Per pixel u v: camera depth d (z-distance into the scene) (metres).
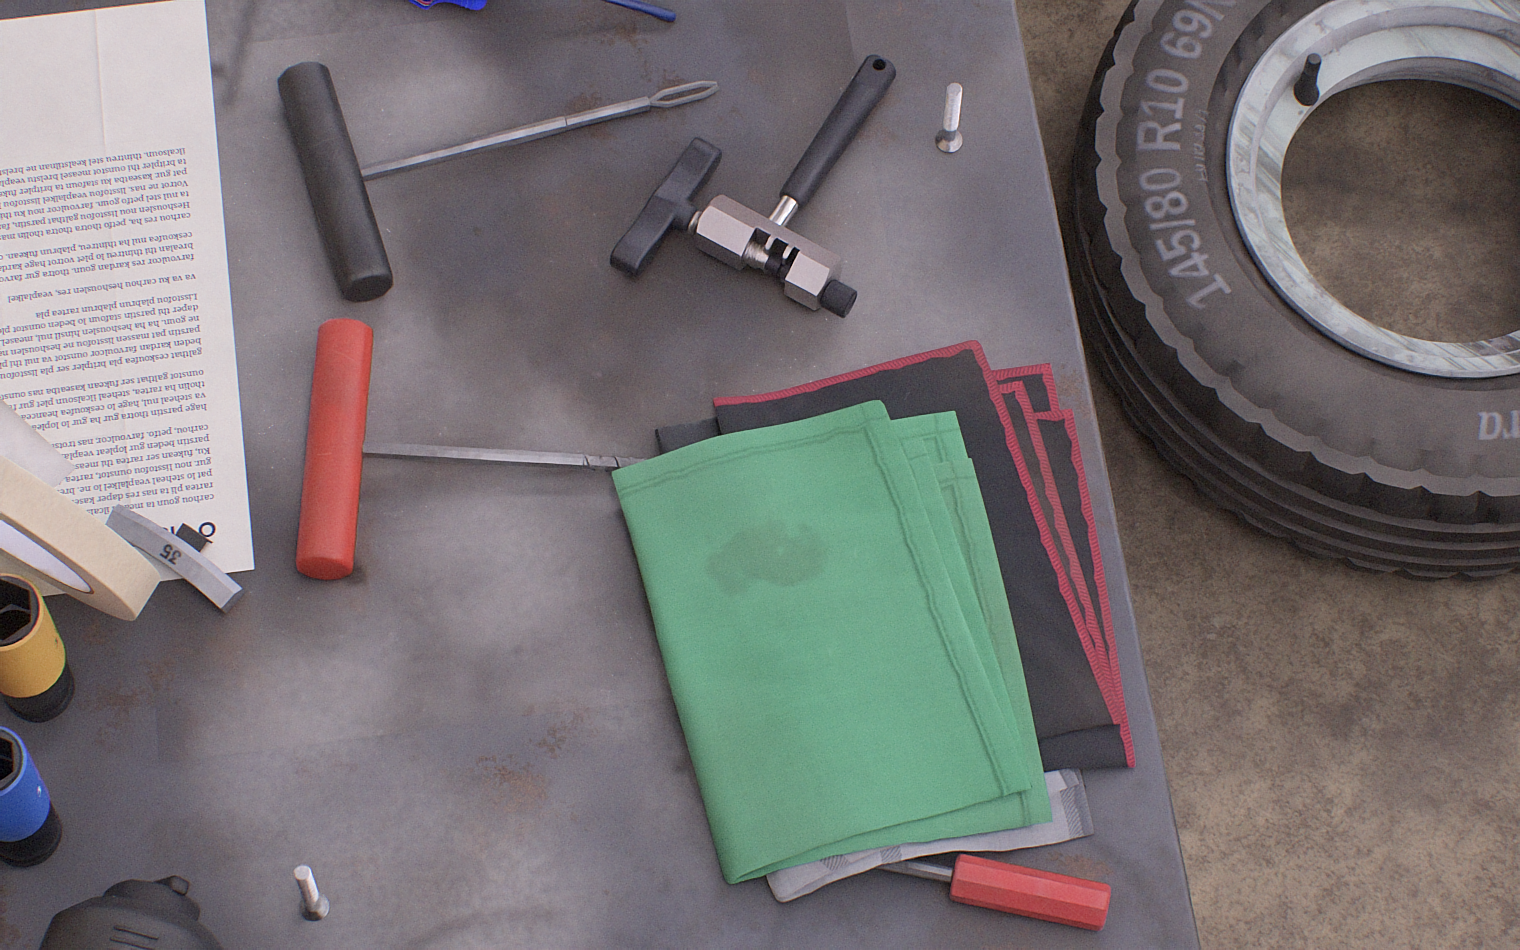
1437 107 2.449
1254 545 2.314
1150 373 2.248
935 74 1.438
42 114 1.426
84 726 1.321
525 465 1.358
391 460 1.366
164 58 1.437
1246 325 2.217
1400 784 2.247
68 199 1.410
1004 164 1.422
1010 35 1.446
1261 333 2.215
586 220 1.409
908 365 1.381
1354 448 2.192
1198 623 2.291
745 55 1.441
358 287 1.380
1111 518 1.359
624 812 1.309
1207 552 2.311
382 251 1.386
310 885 1.264
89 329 1.387
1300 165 2.429
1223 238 2.246
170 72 1.434
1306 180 2.425
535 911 1.293
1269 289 2.254
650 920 1.292
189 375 1.379
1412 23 2.353
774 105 1.432
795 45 1.443
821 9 1.450
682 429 1.362
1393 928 2.209
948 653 1.317
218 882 1.296
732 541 1.332
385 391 1.378
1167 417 2.261
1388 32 2.356
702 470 1.346
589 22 1.447
